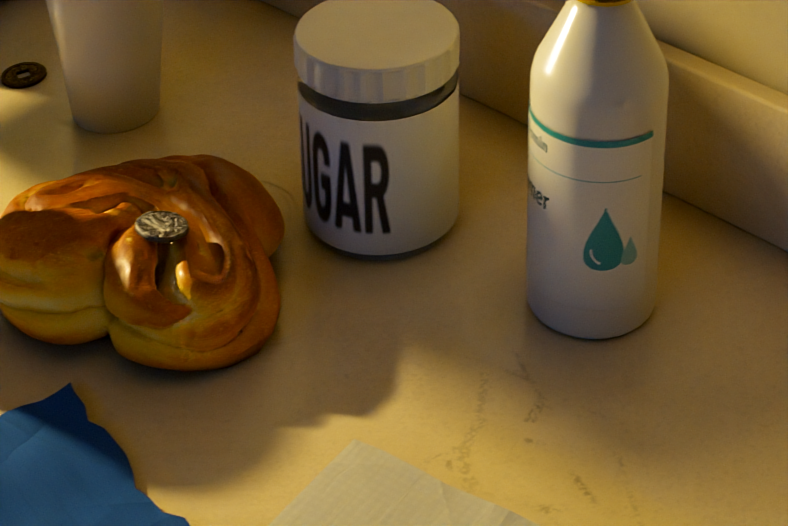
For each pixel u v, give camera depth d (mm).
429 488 660
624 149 752
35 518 705
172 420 762
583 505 710
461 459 736
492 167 932
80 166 945
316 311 827
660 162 774
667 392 769
